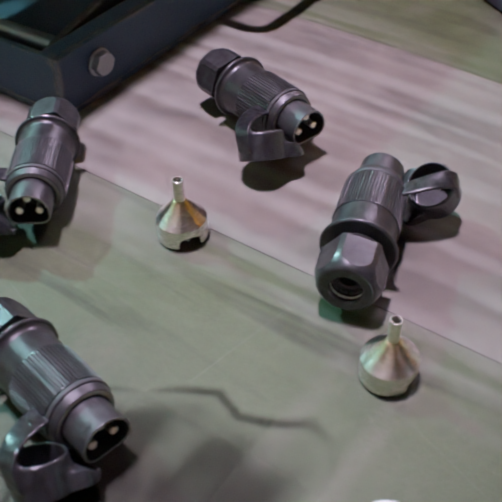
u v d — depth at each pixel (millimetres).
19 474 272
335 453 308
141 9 483
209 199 415
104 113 472
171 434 316
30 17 557
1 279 378
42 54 448
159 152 444
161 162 437
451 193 377
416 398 325
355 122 460
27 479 272
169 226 382
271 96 424
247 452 309
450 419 317
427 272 374
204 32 538
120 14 478
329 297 349
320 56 511
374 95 479
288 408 324
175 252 389
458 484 296
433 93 480
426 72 497
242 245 391
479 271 374
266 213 406
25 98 482
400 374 318
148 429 317
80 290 372
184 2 514
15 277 379
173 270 380
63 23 548
